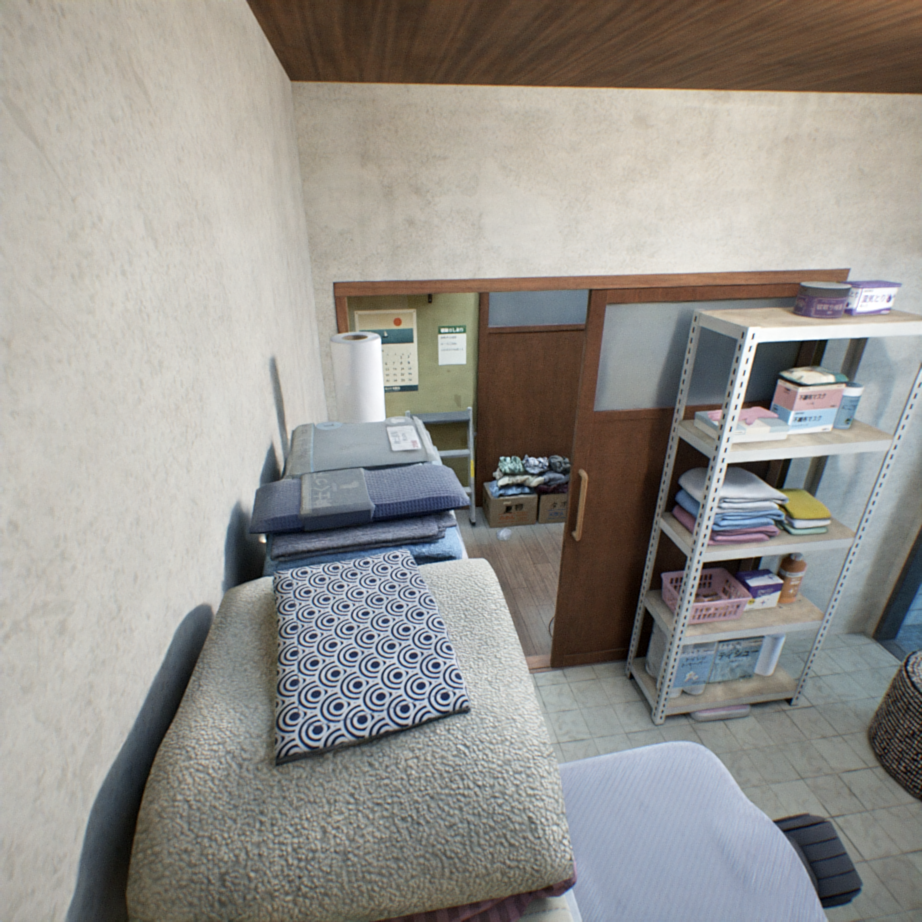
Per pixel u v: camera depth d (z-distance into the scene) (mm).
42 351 266
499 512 3794
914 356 2209
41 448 259
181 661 415
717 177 1792
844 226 1929
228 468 587
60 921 247
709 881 719
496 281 1824
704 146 1744
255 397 752
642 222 1818
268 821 278
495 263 1804
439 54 1241
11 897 218
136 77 409
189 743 298
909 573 2651
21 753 230
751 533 2067
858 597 2792
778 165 1804
